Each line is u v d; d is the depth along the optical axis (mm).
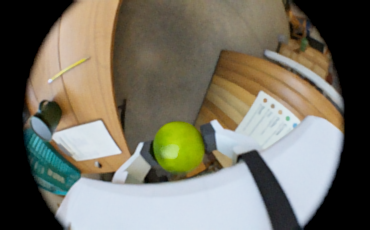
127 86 848
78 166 253
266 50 1304
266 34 986
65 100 113
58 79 72
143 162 64
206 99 1491
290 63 888
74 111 149
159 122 1431
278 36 1097
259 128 777
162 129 63
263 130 735
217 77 1208
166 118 1446
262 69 636
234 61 915
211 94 1374
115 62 621
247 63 766
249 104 863
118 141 312
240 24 759
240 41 997
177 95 1256
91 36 78
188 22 628
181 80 1124
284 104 511
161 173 3208
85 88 143
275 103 592
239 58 833
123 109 769
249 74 786
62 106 112
